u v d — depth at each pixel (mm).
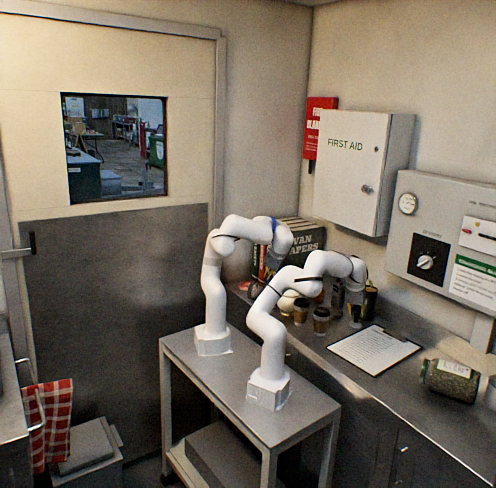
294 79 1988
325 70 1928
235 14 1741
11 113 1416
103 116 16606
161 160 10585
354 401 1444
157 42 1608
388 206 1634
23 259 1563
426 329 1647
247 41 1804
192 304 2035
